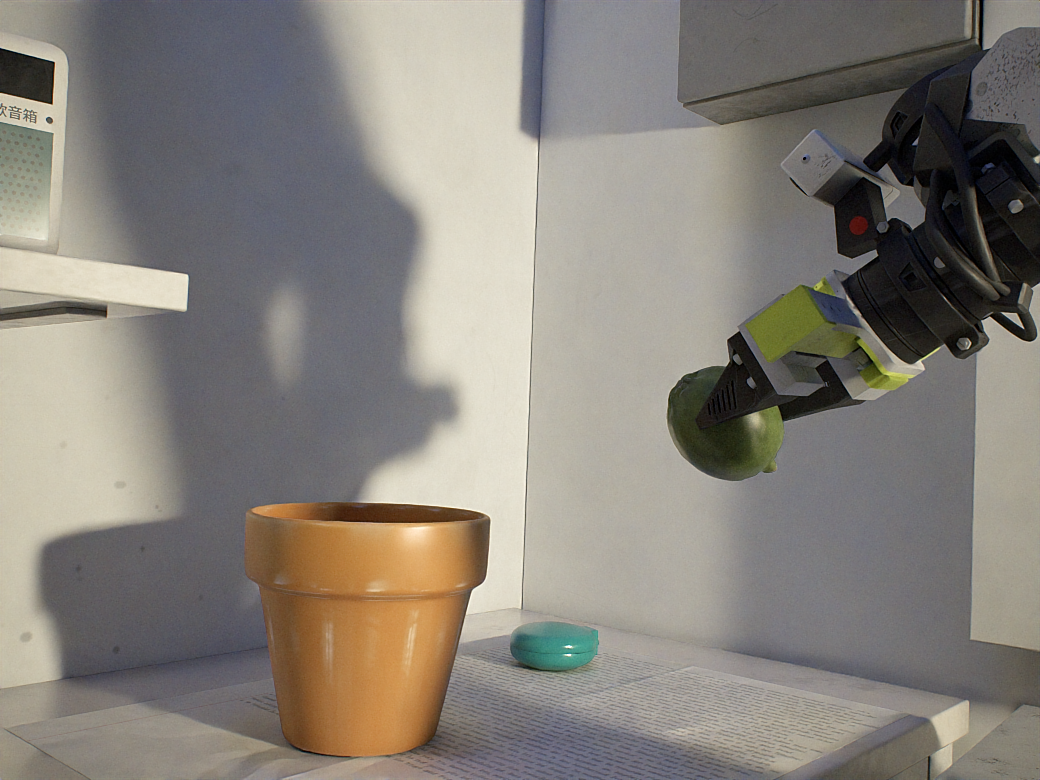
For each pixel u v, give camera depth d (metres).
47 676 0.682
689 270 0.916
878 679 0.780
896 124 0.524
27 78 0.456
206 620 0.770
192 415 0.761
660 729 0.620
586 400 0.989
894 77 0.766
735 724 0.637
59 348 0.687
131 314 0.498
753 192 0.876
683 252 0.922
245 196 0.793
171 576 0.749
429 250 0.938
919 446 0.768
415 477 0.926
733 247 0.886
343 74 0.864
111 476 0.714
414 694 0.550
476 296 0.984
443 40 0.950
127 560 0.723
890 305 0.494
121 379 0.720
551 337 1.024
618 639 0.884
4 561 0.661
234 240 0.786
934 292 0.479
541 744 0.582
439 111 0.947
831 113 0.830
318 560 0.522
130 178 0.724
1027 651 0.710
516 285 1.026
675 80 0.937
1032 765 0.496
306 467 0.837
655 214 0.945
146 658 0.734
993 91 0.461
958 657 0.741
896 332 0.497
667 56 0.945
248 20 0.795
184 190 0.755
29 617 0.673
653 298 0.941
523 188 1.034
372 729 0.542
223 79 0.779
